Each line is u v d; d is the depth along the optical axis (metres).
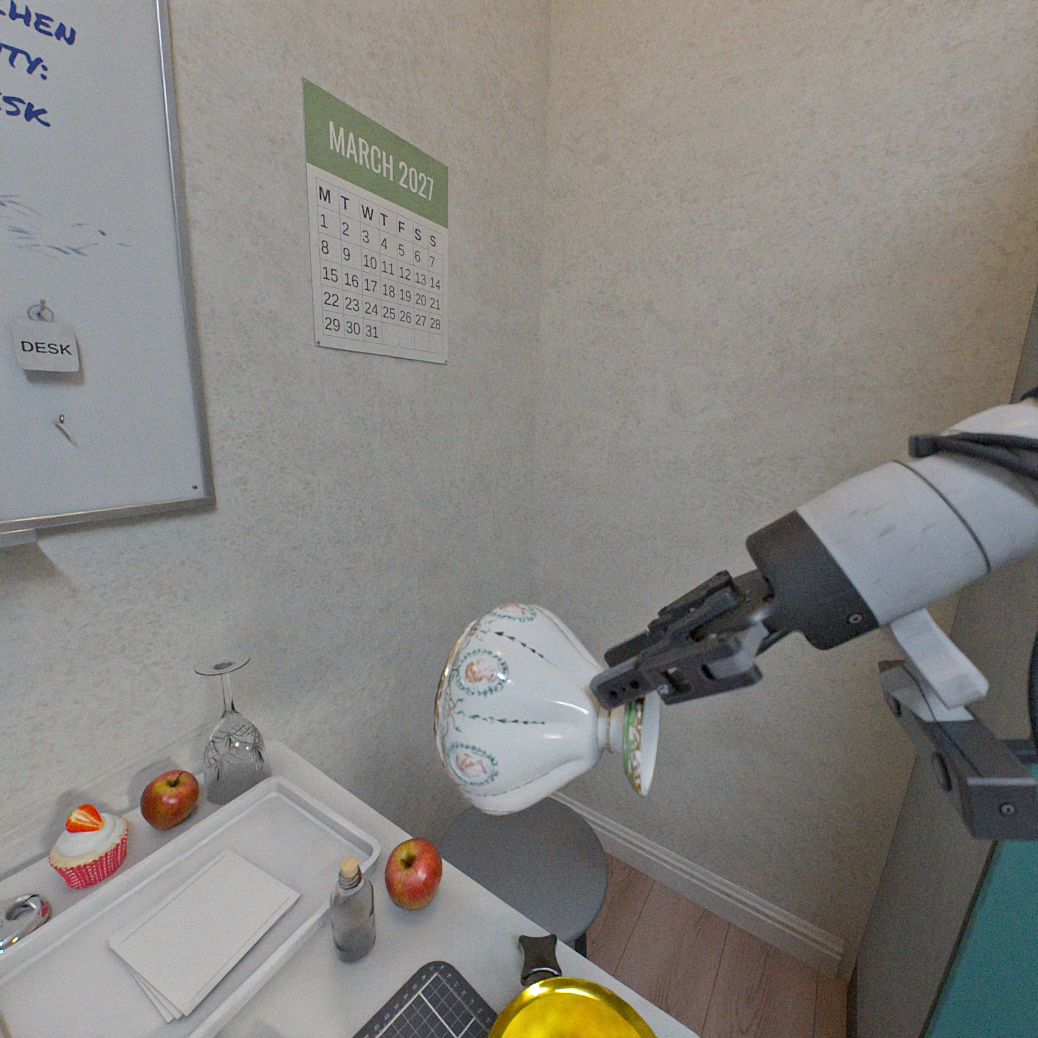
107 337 0.509
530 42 1.014
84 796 0.564
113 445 0.529
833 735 0.983
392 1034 0.379
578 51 1.037
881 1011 0.763
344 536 0.823
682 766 1.195
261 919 0.459
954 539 0.209
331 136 0.686
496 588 1.241
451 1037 0.378
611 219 1.063
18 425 0.462
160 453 0.568
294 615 0.767
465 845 0.873
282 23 0.608
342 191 0.715
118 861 0.509
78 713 0.548
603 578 1.234
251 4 0.575
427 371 0.922
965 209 0.738
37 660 0.510
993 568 0.216
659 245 1.014
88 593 0.540
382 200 0.775
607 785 1.340
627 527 1.171
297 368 0.706
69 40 0.443
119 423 0.530
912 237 0.781
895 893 0.835
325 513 0.785
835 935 1.046
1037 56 0.662
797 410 0.922
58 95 0.445
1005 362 0.743
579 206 1.099
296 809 0.597
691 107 0.933
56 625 0.520
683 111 0.942
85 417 0.504
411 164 0.810
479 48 0.897
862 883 0.996
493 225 1.011
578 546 1.260
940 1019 0.561
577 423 1.200
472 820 0.928
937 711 0.241
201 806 0.598
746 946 1.120
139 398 0.542
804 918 1.081
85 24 0.450
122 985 0.402
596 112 1.039
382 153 0.760
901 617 0.235
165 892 0.485
